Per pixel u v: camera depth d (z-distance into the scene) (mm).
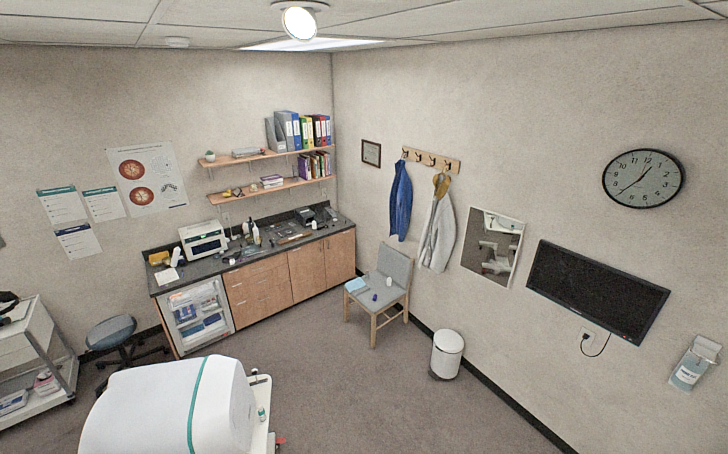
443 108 2162
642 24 1232
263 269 2902
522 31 1437
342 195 3702
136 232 2645
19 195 2134
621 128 1393
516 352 2206
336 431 2233
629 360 1619
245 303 2920
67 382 2420
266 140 3032
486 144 1964
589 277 1604
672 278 1386
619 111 1383
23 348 2075
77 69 2080
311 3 746
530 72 1640
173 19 1012
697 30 1138
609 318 1577
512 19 1074
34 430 2255
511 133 1812
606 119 1429
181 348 2717
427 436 2198
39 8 817
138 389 1250
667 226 1353
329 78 3191
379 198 3089
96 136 2263
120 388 1270
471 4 814
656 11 940
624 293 1493
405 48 2299
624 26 1289
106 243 2543
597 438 1879
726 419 1363
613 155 1443
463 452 2104
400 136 2597
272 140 2912
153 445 1131
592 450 1927
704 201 1240
